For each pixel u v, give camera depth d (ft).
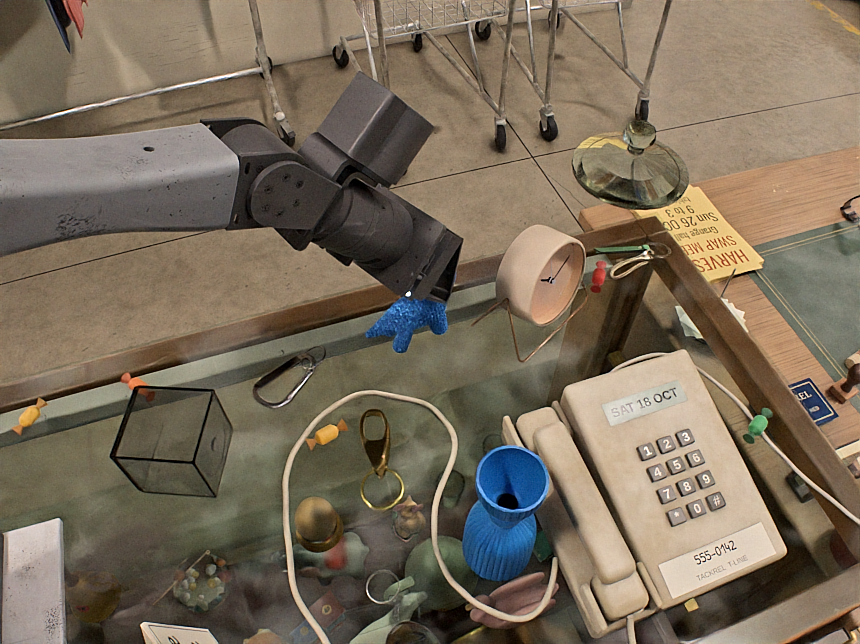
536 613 1.810
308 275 6.841
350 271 6.875
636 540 1.852
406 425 5.760
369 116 1.537
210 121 1.401
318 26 9.153
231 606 3.826
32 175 1.057
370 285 6.756
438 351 6.249
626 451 1.969
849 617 2.422
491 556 1.752
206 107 8.745
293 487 5.396
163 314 6.520
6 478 5.397
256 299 6.641
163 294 6.683
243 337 2.607
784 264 3.565
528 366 6.145
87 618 2.461
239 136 1.410
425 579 3.603
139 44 8.458
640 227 2.851
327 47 9.448
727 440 2.006
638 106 8.350
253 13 7.555
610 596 1.711
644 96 8.249
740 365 2.417
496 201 7.548
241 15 8.653
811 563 2.585
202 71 9.069
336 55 9.199
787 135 8.428
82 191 1.109
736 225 3.756
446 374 6.089
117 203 1.170
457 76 9.179
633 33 10.020
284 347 2.461
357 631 3.750
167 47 8.628
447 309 2.576
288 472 2.084
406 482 5.430
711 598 3.593
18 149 1.107
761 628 1.824
